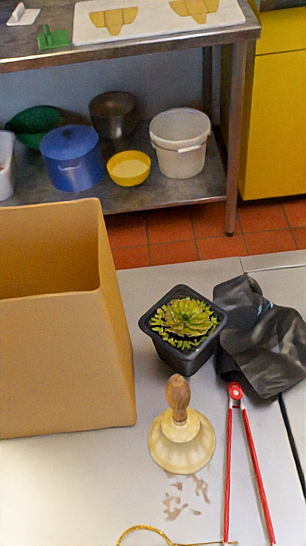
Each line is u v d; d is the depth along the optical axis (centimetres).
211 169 197.4
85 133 191.3
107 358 46.1
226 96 209.9
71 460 57.2
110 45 134.3
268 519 48.9
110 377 49.1
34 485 55.8
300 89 163.2
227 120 214.3
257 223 204.9
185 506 52.7
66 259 51.8
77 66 211.7
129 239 206.5
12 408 53.2
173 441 52.4
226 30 133.1
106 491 54.5
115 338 44.8
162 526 51.6
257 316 64.7
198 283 72.9
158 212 215.9
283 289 70.5
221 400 60.2
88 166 189.6
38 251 50.6
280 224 203.2
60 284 54.9
